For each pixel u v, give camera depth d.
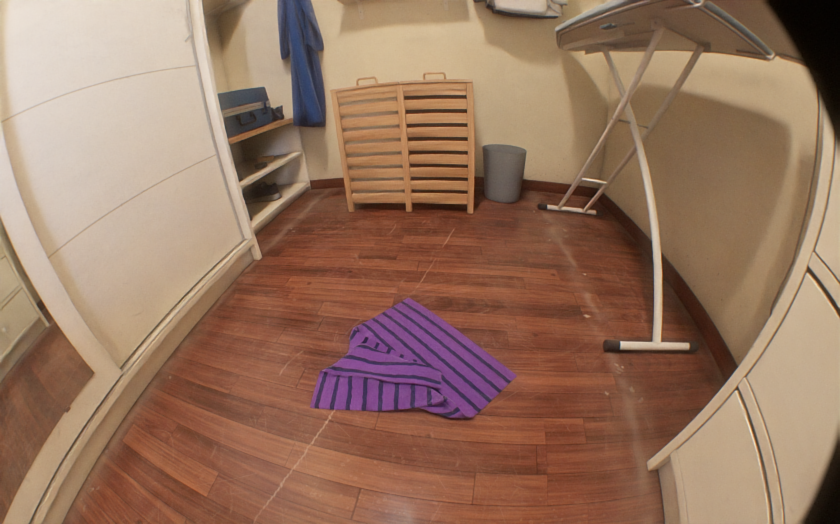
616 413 0.488
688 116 0.512
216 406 0.655
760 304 0.300
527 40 1.056
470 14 1.057
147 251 0.721
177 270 0.844
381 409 0.614
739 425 0.159
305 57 1.293
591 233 1.110
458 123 1.132
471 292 0.894
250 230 1.146
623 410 0.487
